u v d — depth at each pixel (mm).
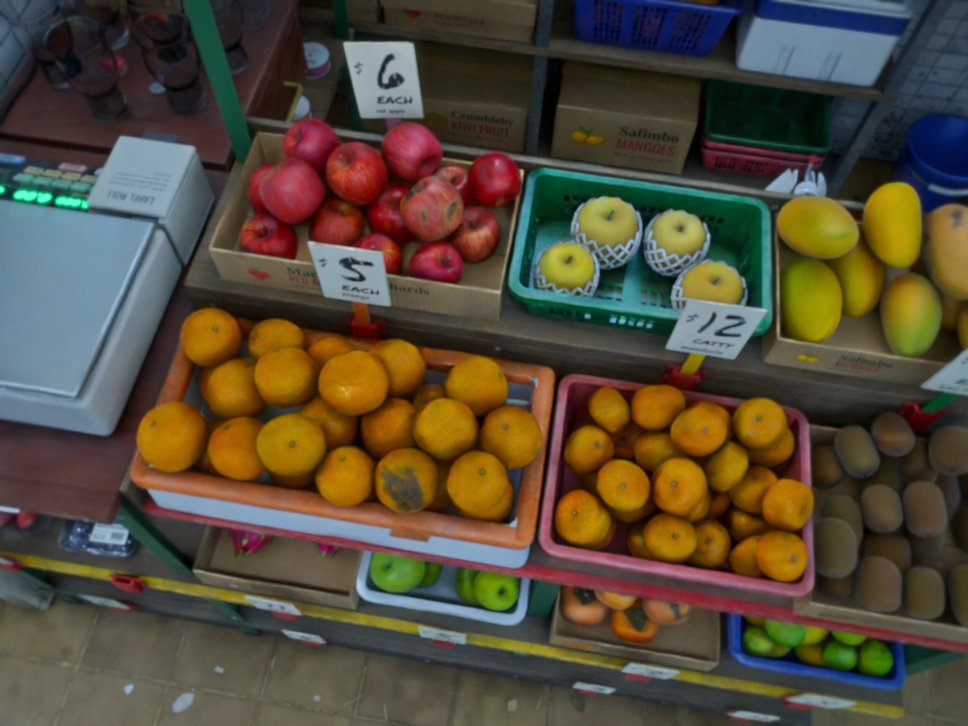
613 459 1075
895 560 1011
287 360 967
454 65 2247
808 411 1115
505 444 958
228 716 1686
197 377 1098
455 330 1080
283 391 963
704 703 1603
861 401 1069
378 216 1069
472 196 1102
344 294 1012
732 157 2205
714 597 1038
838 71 1908
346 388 939
